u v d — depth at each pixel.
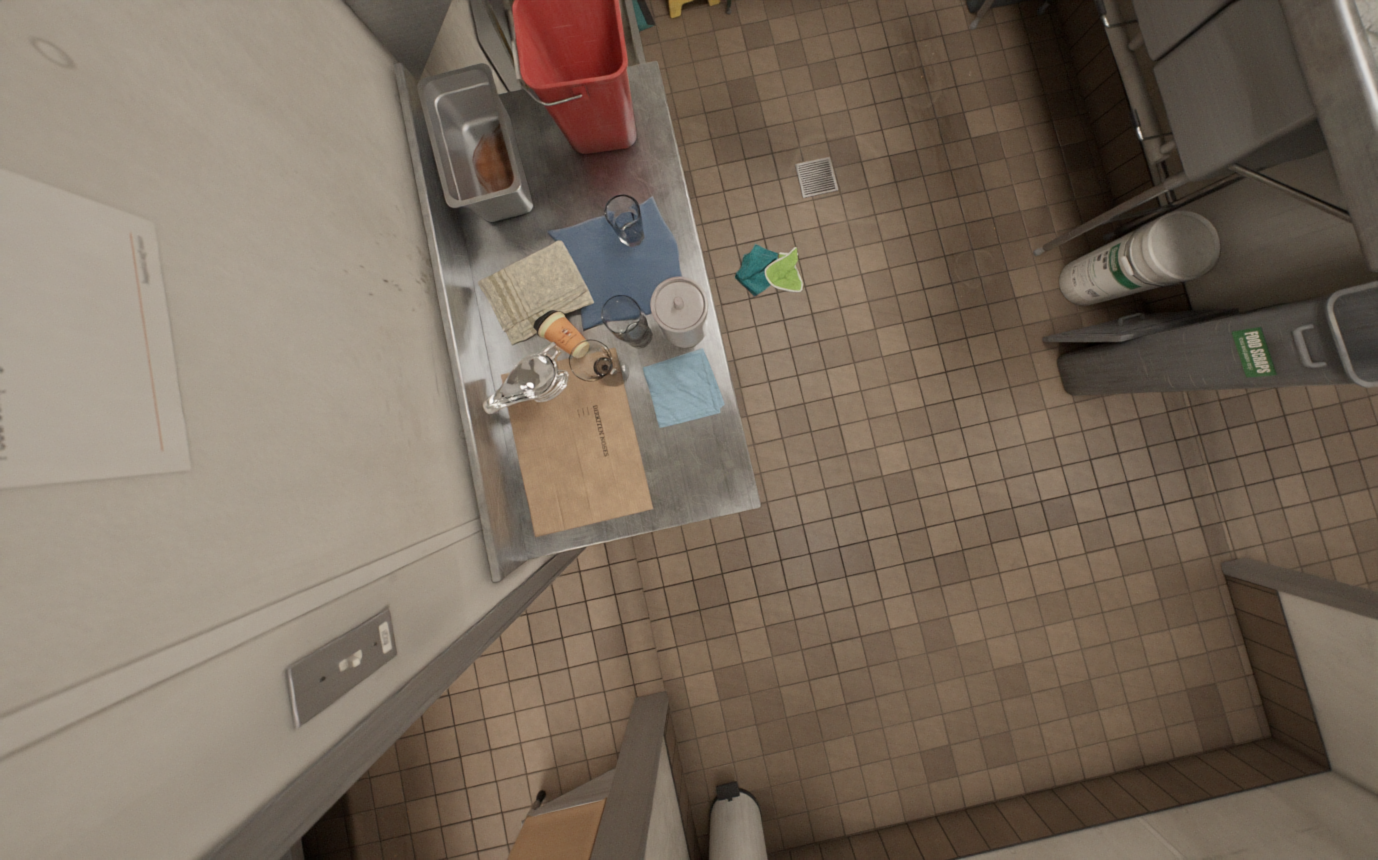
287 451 0.405
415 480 0.563
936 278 1.703
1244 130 1.013
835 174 1.732
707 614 1.623
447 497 0.619
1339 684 1.372
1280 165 1.242
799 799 1.581
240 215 0.411
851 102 1.749
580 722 1.599
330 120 0.558
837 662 1.611
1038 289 1.700
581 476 0.769
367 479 0.488
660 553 1.637
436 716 1.602
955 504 1.647
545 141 0.813
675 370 0.780
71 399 0.274
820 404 1.673
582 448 0.772
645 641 1.617
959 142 1.737
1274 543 1.636
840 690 1.605
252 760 0.325
